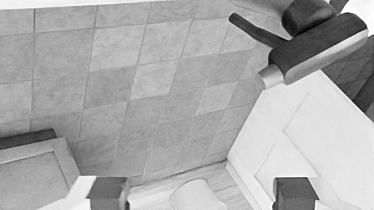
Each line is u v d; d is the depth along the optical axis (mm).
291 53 315
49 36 1521
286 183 129
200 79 2107
